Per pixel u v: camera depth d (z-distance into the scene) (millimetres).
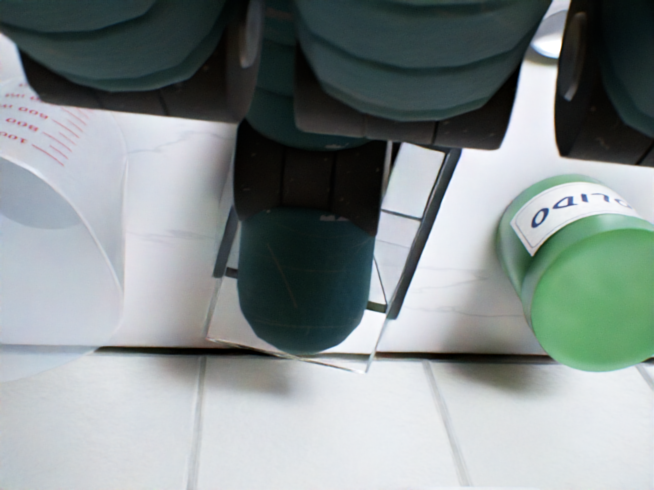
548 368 579
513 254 505
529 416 528
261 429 499
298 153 115
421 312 563
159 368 549
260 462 472
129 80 65
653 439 514
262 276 121
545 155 521
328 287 120
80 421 495
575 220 470
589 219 459
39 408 503
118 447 476
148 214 521
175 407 513
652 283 460
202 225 526
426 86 56
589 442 508
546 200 501
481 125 69
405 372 563
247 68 77
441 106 61
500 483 469
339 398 532
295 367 560
